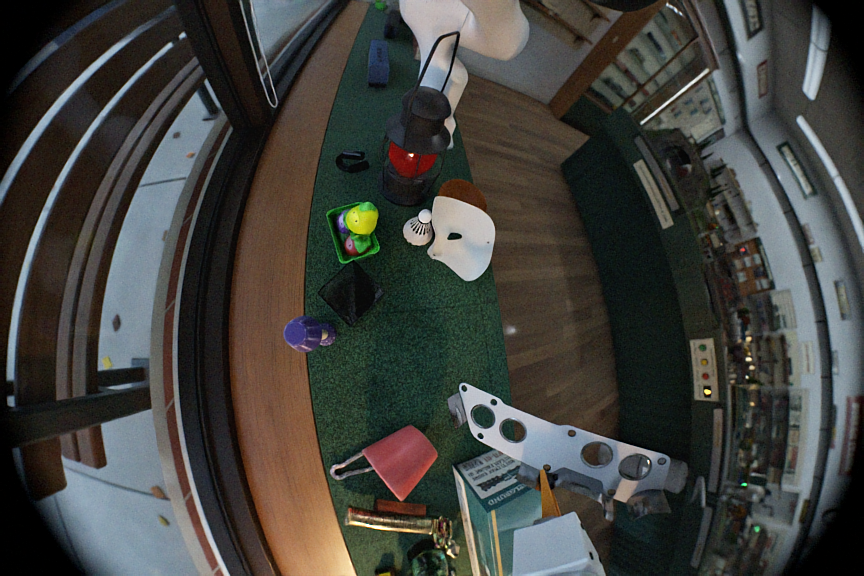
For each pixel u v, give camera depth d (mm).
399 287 413
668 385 874
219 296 279
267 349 303
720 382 570
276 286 338
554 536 87
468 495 264
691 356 757
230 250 308
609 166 1272
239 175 343
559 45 1485
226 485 183
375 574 200
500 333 452
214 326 263
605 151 1275
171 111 301
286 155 410
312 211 398
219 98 274
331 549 208
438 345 404
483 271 441
